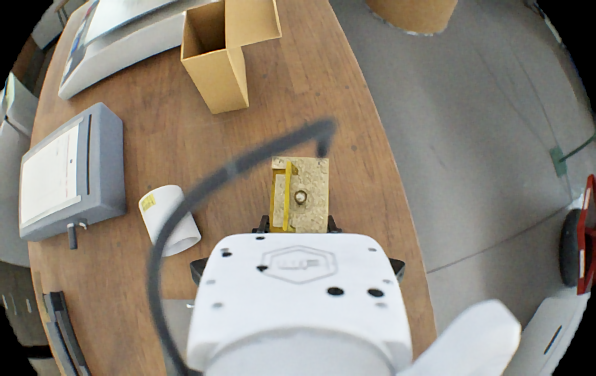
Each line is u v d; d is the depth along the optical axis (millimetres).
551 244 1208
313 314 114
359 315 113
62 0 1066
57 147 341
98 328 353
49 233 357
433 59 1452
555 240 1210
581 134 1336
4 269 820
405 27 1461
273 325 94
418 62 1448
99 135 339
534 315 1116
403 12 1353
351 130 397
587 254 854
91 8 433
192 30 326
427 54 1459
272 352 81
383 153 389
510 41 1497
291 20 442
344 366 76
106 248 378
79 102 435
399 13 1375
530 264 1199
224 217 380
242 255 163
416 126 1370
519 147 1331
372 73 1438
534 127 1353
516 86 1413
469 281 1210
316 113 404
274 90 414
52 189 328
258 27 283
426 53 1461
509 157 1322
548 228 1229
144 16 366
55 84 455
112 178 359
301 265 153
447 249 1247
